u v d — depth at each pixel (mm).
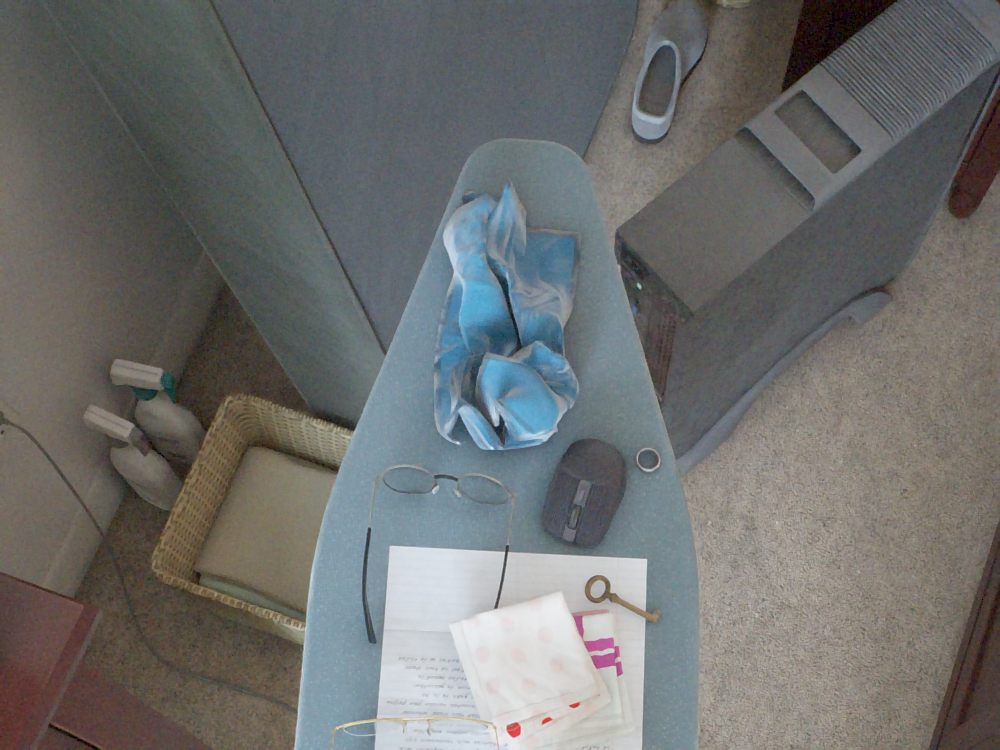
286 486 1764
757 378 1853
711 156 1485
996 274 2011
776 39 2088
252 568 1734
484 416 1053
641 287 1507
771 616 1860
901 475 1924
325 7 1170
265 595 1730
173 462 1864
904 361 1968
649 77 2043
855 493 1913
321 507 1760
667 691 1025
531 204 1121
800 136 1495
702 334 1519
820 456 1924
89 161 1517
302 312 1441
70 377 1629
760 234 1465
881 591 1879
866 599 1874
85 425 1702
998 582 1709
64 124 1449
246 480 1752
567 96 1829
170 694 1785
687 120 2046
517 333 1088
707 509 1894
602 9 1862
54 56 1394
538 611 1011
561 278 1102
